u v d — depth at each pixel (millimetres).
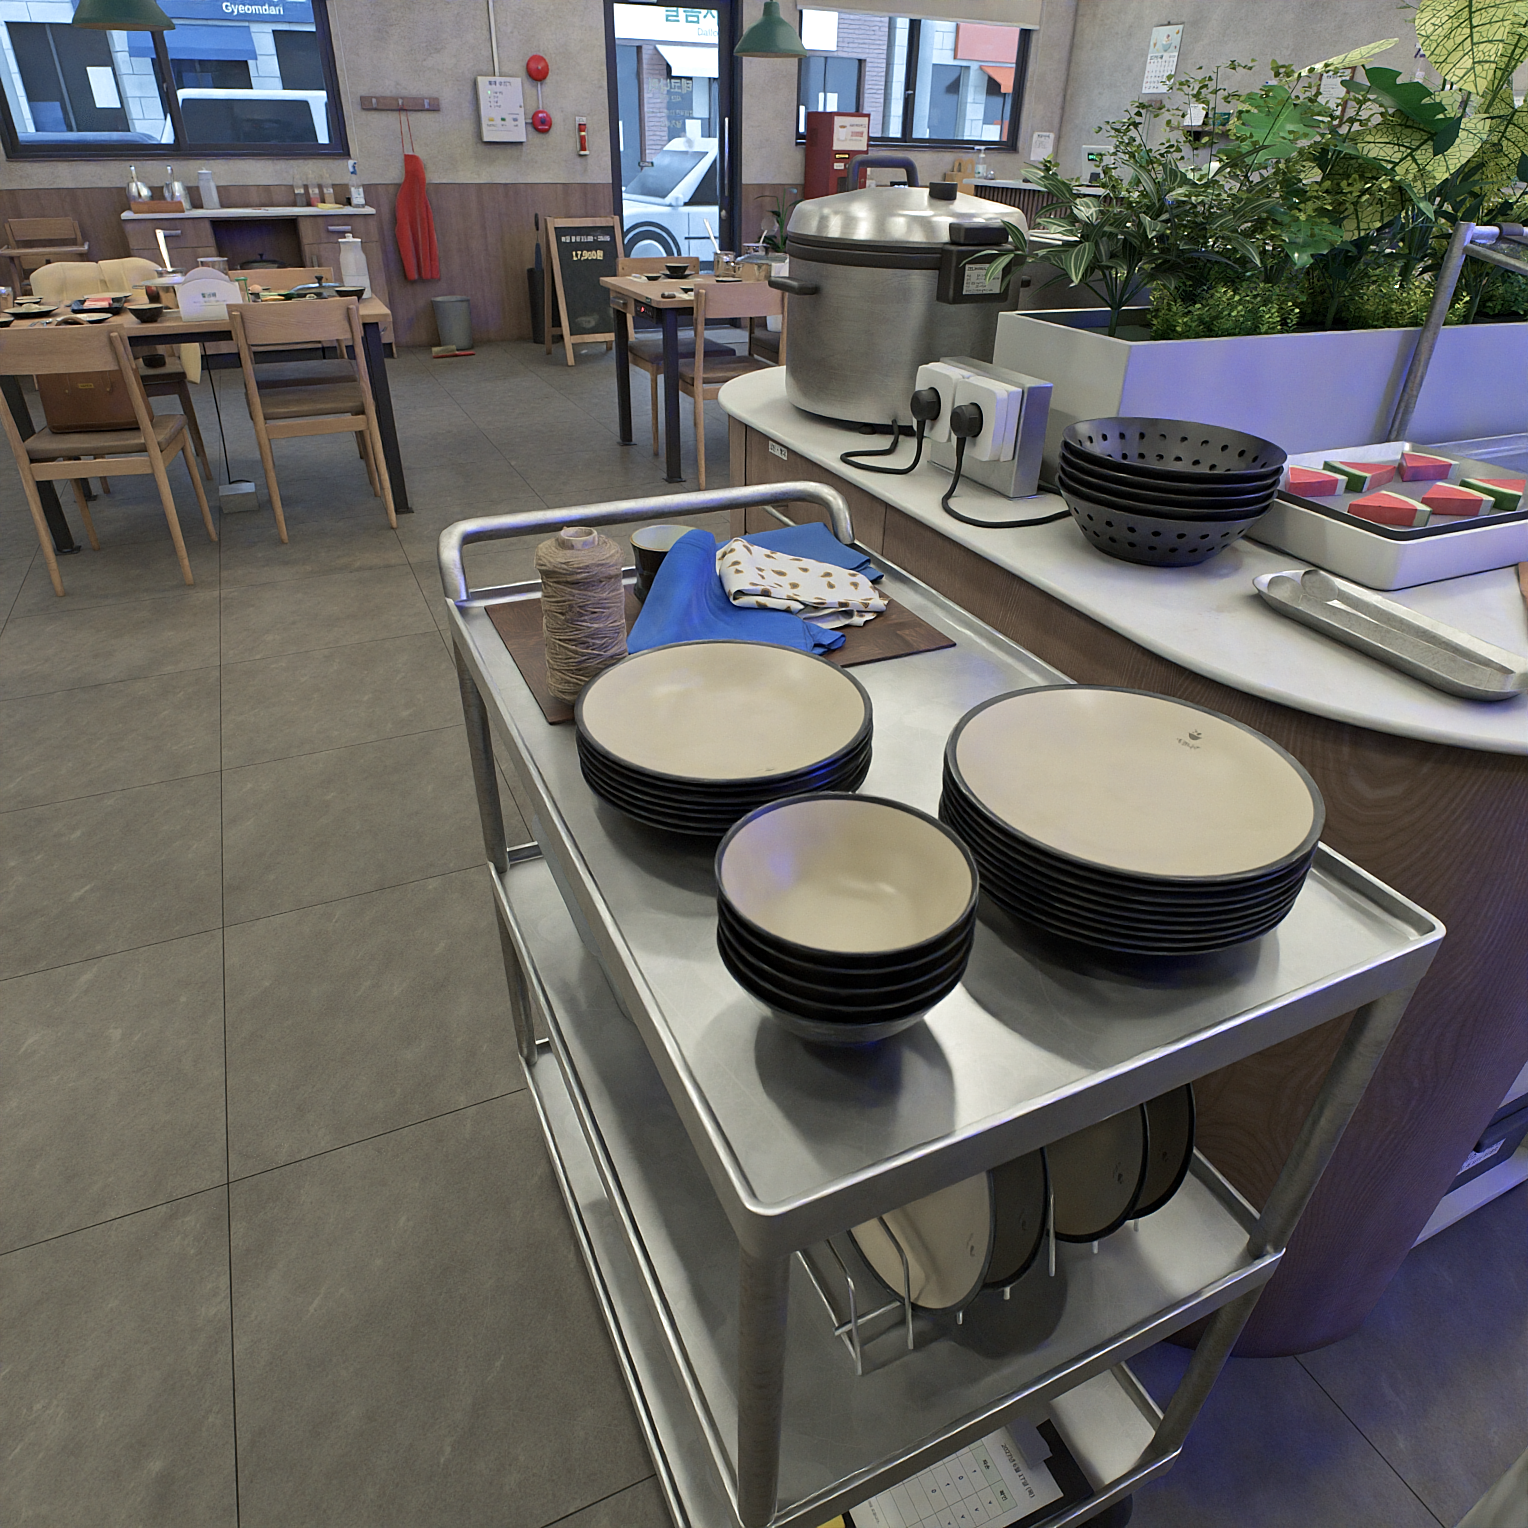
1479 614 959
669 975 593
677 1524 917
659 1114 915
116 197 5920
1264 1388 1208
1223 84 6793
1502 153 1446
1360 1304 1211
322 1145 1477
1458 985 898
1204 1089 1044
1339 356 1265
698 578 982
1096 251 1183
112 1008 1696
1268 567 1053
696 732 740
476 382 6018
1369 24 5836
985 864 612
